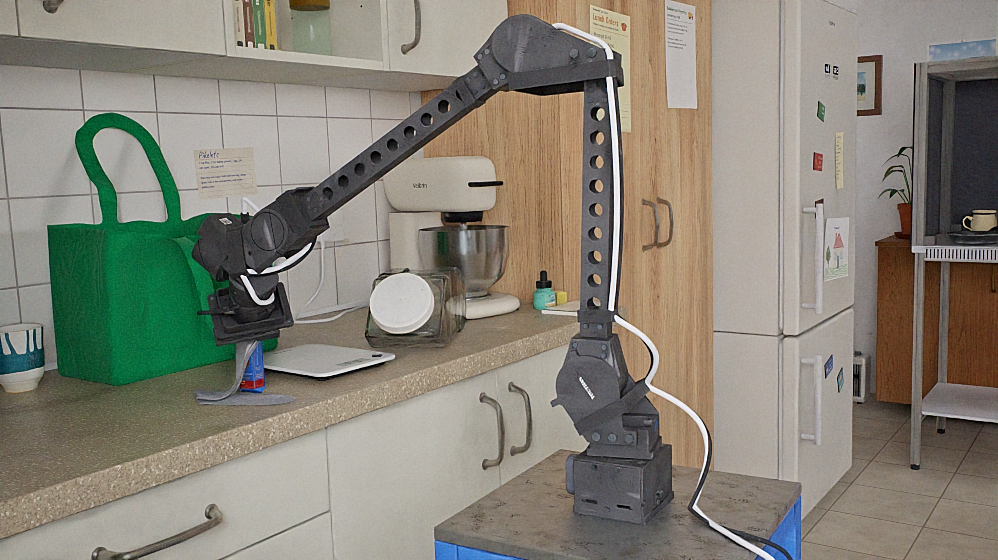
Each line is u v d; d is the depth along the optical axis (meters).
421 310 1.614
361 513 1.457
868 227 4.656
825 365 3.134
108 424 1.239
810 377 3.009
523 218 2.262
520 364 1.812
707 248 2.894
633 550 0.968
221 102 1.893
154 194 1.775
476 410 1.699
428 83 2.142
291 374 1.480
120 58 1.501
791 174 2.825
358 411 1.383
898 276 4.195
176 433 1.183
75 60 1.505
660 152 2.585
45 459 1.093
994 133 3.797
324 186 1.154
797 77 2.779
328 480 1.401
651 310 2.584
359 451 1.447
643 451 1.050
